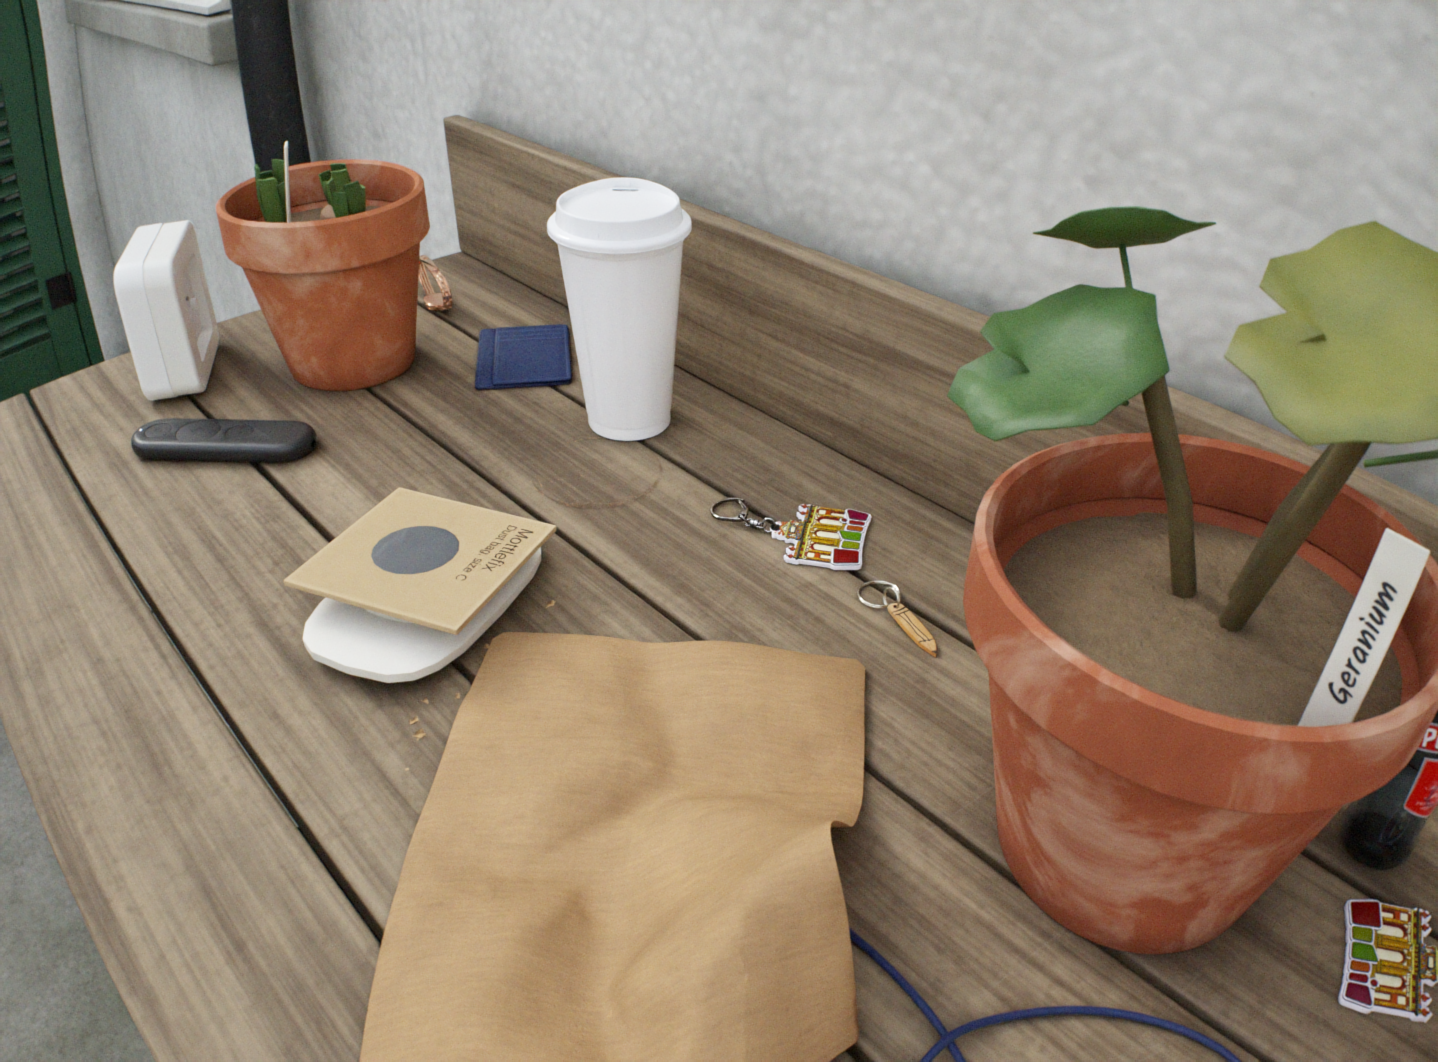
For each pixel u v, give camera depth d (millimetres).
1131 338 360
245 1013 399
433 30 988
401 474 719
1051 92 553
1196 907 393
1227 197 504
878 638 587
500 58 923
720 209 784
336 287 751
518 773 493
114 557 641
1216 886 380
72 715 529
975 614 388
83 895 437
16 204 2276
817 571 637
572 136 887
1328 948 423
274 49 1164
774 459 740
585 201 700
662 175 819
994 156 595
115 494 698
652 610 604
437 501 633
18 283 2362
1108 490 462
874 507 692
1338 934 428
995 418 367
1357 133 440
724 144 754
